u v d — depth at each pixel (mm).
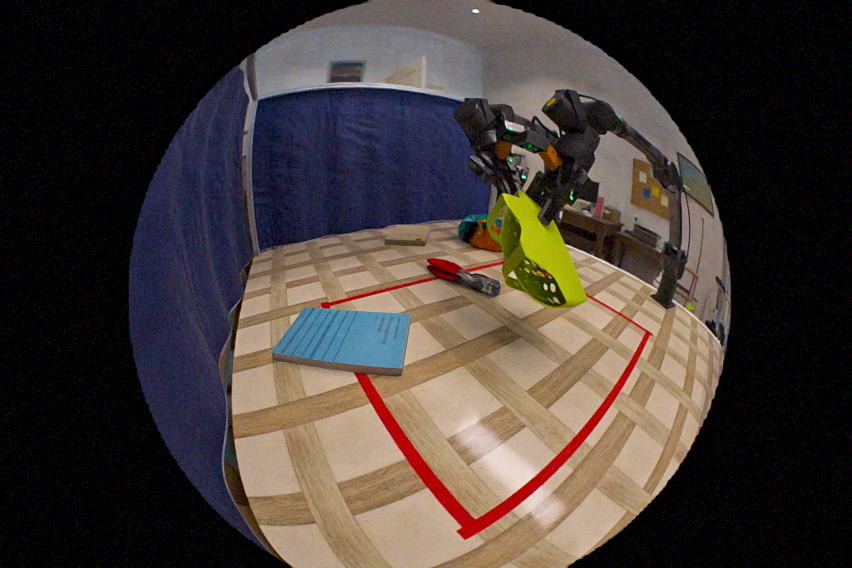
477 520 147
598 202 1851
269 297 465
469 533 135
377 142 780
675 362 287
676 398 213
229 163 414
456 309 451
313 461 191
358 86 605
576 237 2690
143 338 69
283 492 148
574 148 300
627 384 272
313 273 573
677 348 321
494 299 488
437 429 241
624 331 390
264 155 600
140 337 63
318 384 283
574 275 321
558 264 300
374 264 626
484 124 431
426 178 958
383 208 914
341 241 802
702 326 376
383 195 892
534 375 309
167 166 76
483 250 752
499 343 369
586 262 731
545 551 96
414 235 800
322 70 1826
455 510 158
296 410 243
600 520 104
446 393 285
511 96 2669
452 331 394
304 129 625
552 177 347
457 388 292
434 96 790
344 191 802
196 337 191
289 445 200
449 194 1043
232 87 194
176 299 147
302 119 600
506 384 297
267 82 1500
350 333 358
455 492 176
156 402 62
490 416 255
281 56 1294
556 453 203
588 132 291
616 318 432
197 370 166
